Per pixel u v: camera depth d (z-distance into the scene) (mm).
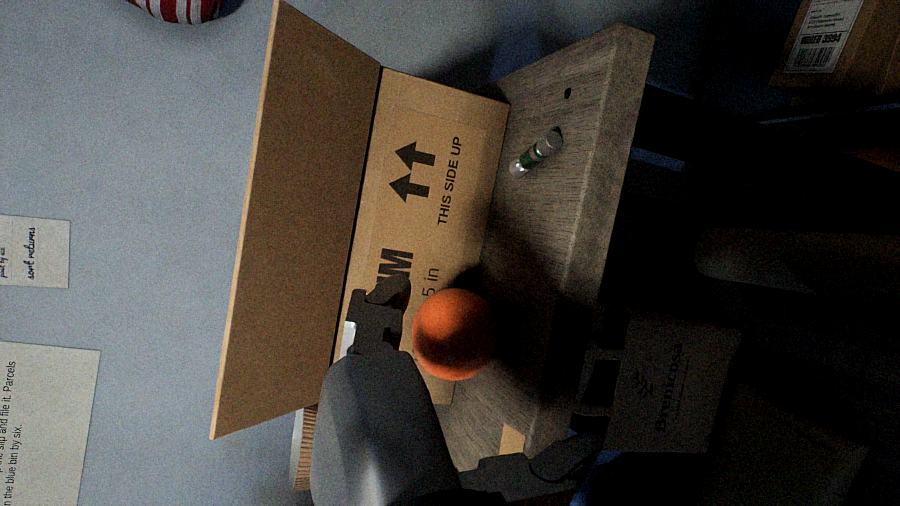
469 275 442
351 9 823
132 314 787
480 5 893
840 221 1015
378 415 181
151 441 826
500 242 410
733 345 958
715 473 931
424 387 202
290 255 343
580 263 319
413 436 180
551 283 329
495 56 917
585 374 978
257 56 788
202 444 853
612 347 992
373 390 190
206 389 842
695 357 929
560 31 952
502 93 451
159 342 806
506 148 426
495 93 466
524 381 343
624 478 1185
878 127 834
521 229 379
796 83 951
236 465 878
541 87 382
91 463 801
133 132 749
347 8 821
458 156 421
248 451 881
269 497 907
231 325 311
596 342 978
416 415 187
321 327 389
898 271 659
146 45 738
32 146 712
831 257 739
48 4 693
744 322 965
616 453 1164
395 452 174
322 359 398
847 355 791
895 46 873
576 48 343
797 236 807
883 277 675
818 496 768
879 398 743
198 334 824
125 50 730
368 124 386
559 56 363
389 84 393
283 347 356
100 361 783
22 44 690
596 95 312
